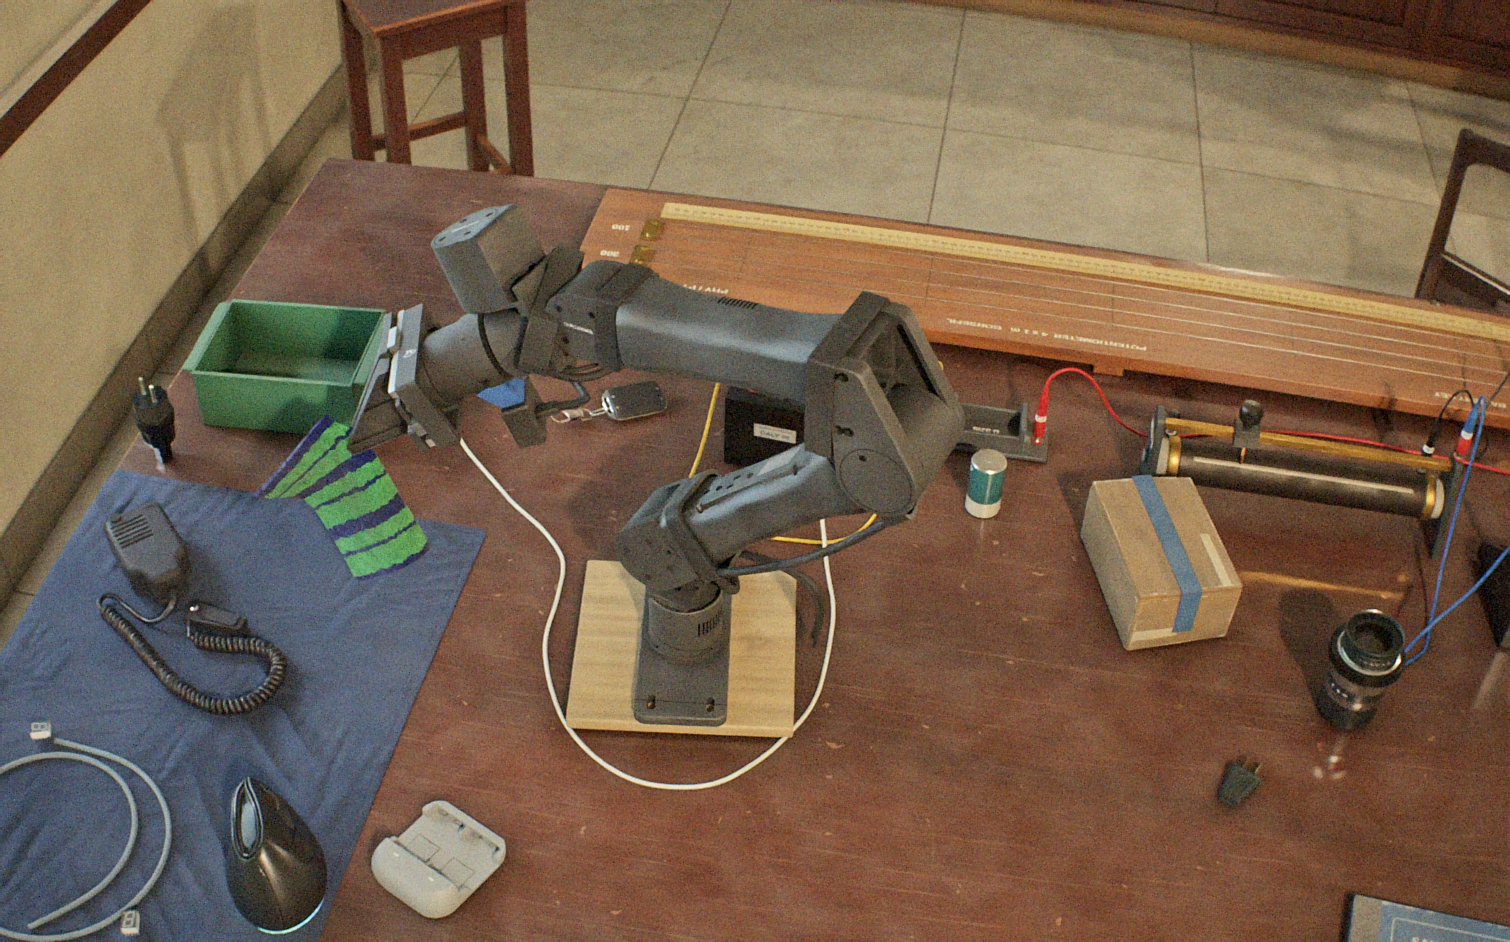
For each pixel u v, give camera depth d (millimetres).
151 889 1257
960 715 1418
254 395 1636
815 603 1391
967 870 1301
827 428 1159
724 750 1386
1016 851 1314
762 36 4168
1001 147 3800
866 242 1874
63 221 2714
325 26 3711
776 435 1599
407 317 1345
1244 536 1586
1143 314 1785
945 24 4252
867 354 1187
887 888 1287
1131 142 3843
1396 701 1431
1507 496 1637
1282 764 1380
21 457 2691
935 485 1630
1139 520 1498
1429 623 1493
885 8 4308
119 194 2899
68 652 1437
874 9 4301
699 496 1327
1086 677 1452
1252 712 1423
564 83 3970
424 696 1419
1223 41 4236
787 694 1412
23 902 1237
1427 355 1758
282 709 1401
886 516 1185
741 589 1500
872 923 1263
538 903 1269
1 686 1402
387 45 2930
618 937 1249
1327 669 1405
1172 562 1458
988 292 1805
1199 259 3495
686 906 1271
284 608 1488
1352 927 1239
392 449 1650
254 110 3418
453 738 1387
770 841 1319
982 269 1842
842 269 1834
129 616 1473
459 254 1257
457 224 1295
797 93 3954
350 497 1416
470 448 1654
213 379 1628
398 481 1616
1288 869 1298
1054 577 1541
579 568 1537
